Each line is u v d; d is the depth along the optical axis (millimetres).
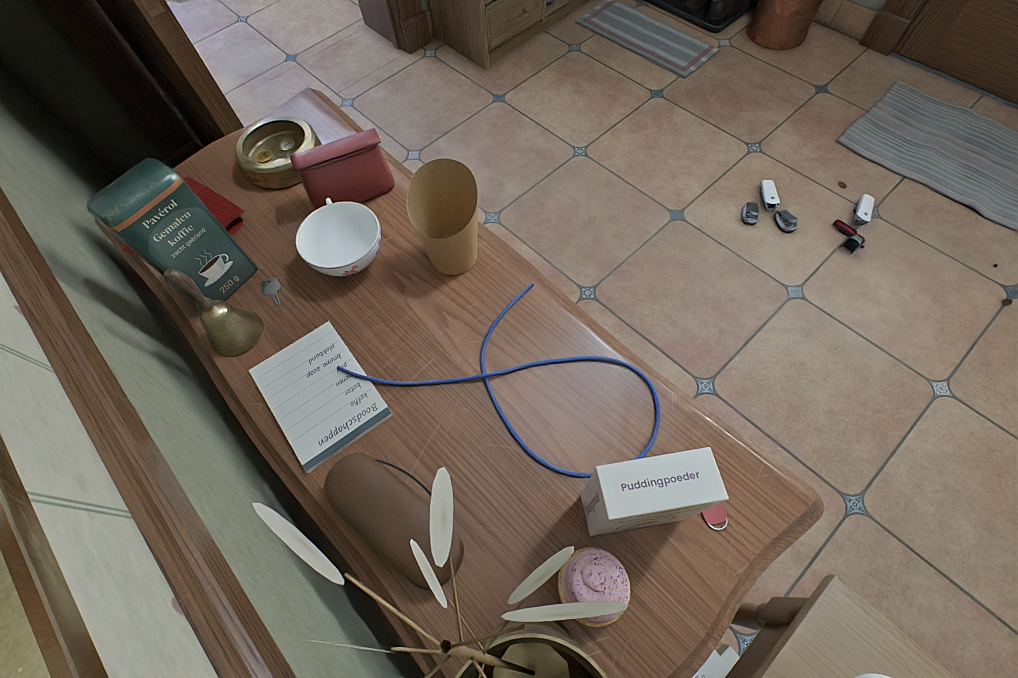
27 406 276
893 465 1240
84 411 317
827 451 1265
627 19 2145
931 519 1179
